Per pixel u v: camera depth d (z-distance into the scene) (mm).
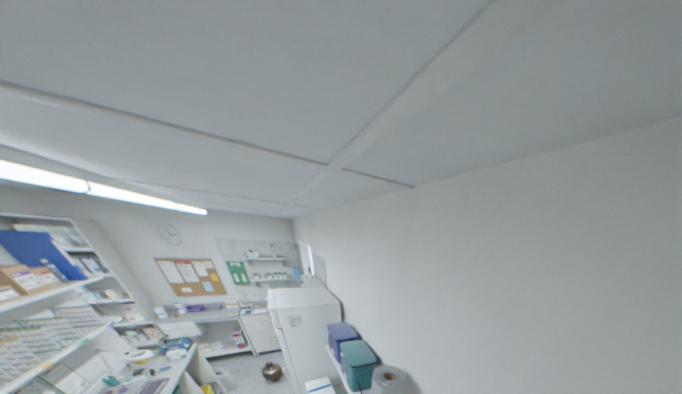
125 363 1953
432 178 463
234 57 175
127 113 290
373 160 385
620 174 237
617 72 156
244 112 260
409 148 320
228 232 2979
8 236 1285
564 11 120
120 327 3020
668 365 238
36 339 1223
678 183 206
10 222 2062
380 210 736
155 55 181
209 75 200
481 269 427
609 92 175
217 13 139
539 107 202
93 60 194
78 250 2216
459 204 438
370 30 141
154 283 2919
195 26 150
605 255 263
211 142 356
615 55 143
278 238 3321
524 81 172
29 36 173
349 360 1004
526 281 354
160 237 2681
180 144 396
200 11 139
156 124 307
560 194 288
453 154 327
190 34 157
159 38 163
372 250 870
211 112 268
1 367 1018
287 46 160
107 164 625
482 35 133
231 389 3049
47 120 341
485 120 230
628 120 208
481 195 390
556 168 285
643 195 226
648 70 152
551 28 129
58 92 254
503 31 129
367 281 1000
